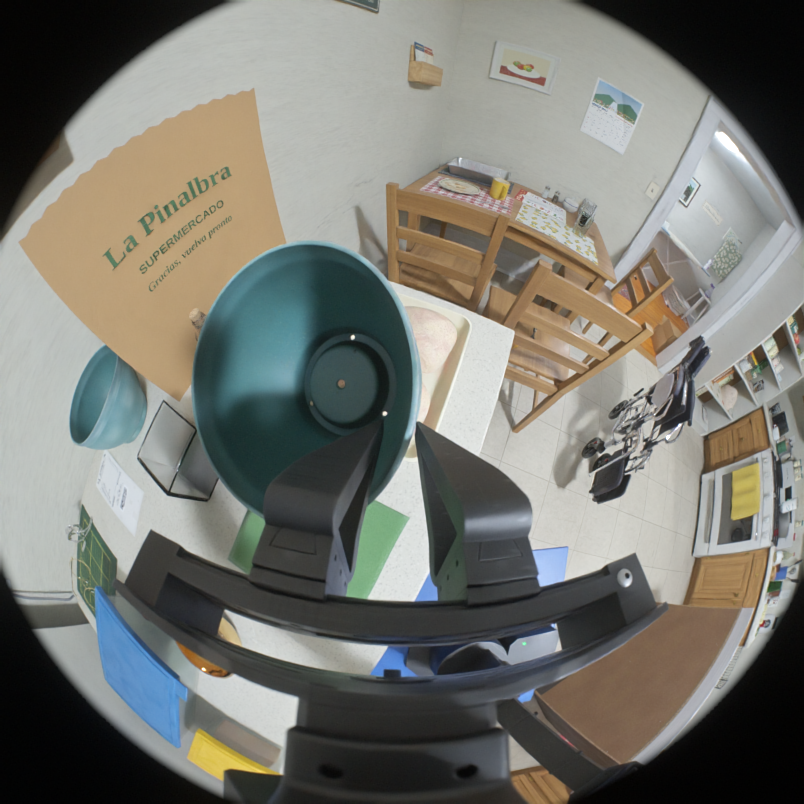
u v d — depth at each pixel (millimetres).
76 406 160
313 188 545
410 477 271
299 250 123
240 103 101
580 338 593
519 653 276
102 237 78
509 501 60
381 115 518
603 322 500
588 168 765
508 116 713
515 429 1223
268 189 243
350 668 173
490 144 936
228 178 177
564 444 1243
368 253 1083
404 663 307
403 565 233
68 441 163
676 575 838
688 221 1159
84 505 176
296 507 56
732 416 919
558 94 434
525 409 1310
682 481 1157
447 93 670
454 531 90
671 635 337
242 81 124
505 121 752
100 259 89
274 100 222
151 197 105
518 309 603
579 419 1309
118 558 165
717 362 860
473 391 316
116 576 149
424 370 307
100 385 214
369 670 174
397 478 270
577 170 818
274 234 311
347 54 201
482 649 266
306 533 56
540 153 848
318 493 60
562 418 1304
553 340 945
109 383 231
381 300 152
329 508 57
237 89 135
